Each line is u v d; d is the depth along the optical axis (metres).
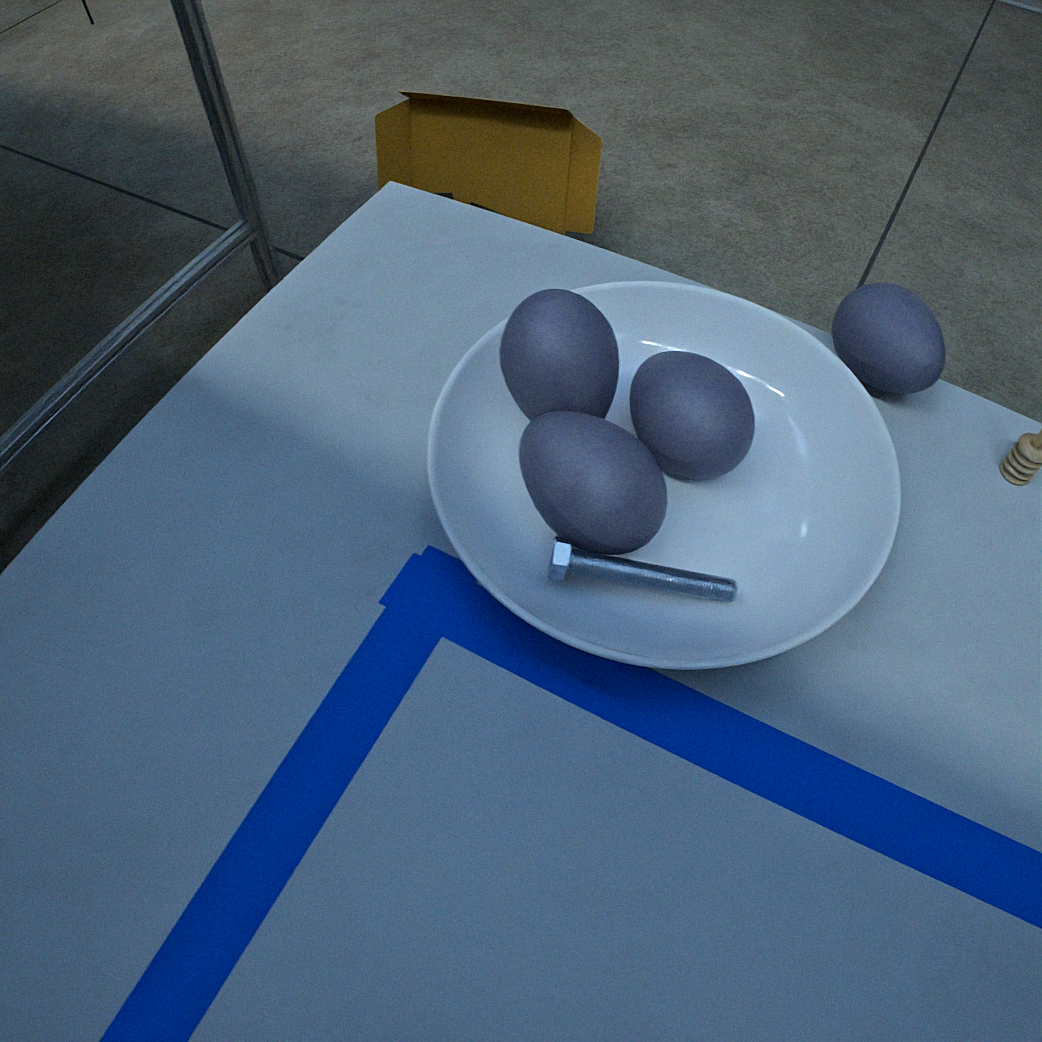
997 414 0.446
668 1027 0.285
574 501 0.350
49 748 0.345
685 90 1.957
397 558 0.398
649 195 1.698
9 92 2.101
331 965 0.298
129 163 1.835
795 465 0.412
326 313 0.493
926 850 0.317
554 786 0.338
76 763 0.341
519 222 0.538
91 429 1.368
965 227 1.661
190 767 0.342
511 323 0.377
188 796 0.335
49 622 0.380
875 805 0.329
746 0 2.293
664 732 0.349
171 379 1.426
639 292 0.437
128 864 0.318
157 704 0.357
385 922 0.308
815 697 0.356
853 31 2.192
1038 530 0.402
